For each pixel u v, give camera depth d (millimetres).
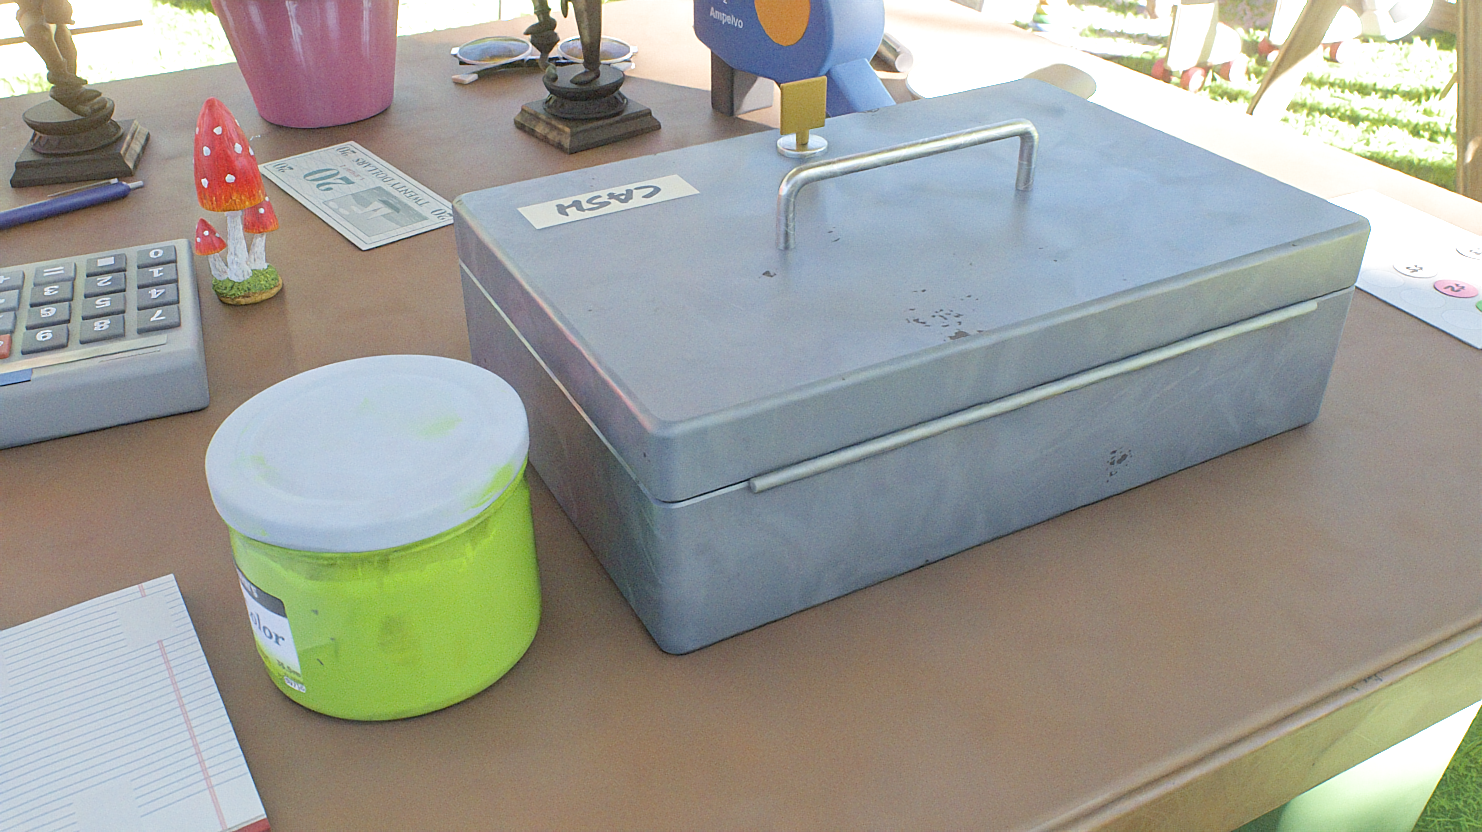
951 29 997
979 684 400
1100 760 373
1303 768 406
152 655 410
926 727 386
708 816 359
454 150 801
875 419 400
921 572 447
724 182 518
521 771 375
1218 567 445
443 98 886
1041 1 3319
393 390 409
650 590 406
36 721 386
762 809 361
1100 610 428
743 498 390
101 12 3298
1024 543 459
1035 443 442
